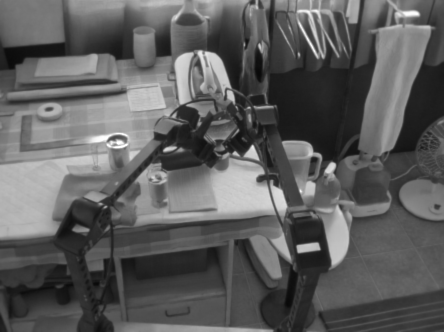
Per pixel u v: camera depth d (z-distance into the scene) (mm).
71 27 2671
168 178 2056
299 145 2381
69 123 2346
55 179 2040
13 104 2447
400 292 2814
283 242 2234
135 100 2487
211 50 2931
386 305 2738
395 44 2647
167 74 2502
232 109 1739
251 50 2488
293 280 2545
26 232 1834
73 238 1360
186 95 2346
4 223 1860
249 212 1938
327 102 3341
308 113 3362
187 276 2526
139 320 2459
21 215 1896
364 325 2649
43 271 2003
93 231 1362
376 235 3119
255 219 1969
